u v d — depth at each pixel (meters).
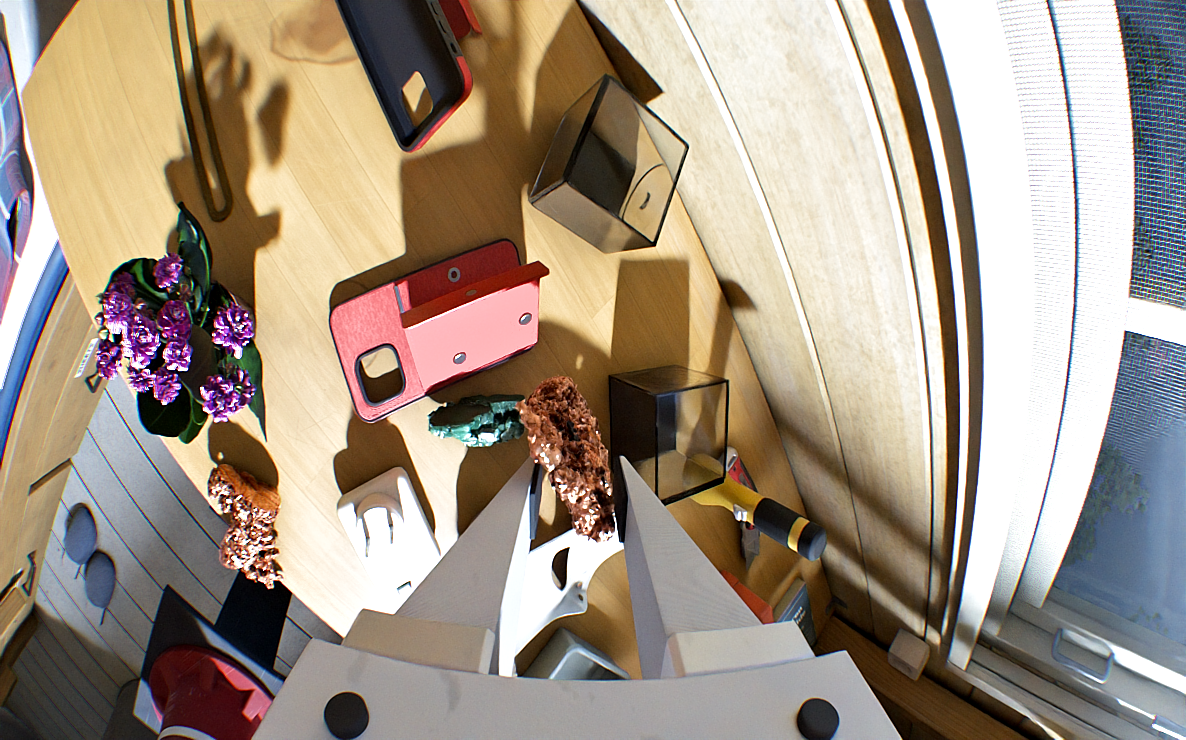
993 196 0.126
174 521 0.670
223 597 0.755
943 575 0.369
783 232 0.310
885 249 0.239
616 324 0.362
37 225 0.184
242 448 0.226
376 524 0.244
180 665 0.251
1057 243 0.129
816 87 0.208
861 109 0.193
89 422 0.497
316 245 0.237
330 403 0.258
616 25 0.292
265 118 0.200
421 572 0.283
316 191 0.230
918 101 0.161
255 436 0.231
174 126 0.160
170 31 0.136
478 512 0.326
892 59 0.158
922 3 0.112
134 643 0.574
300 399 0.246
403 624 0.065
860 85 0.185
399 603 0.301
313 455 0.255
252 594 0.448
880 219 0.229
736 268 0.387
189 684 0.247
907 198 0.203
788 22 0.192
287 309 0.233
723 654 0.066
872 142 0.201
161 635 0.245
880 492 0.398
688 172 0.353
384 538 0.248
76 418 0.414
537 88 0.294
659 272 0.376
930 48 0.123
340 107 0.227
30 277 0.189
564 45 0.297
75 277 0.126
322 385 0.253
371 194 0.250
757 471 0.489
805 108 0.224
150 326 0.104
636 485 0.144
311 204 0.230
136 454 0.596
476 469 0.320
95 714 0.422
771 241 0.327
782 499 0.528
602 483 0.160
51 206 0.097
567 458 0.152
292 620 0.871
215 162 0.185
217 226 0.196
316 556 0.263
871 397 0.334
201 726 0.219
